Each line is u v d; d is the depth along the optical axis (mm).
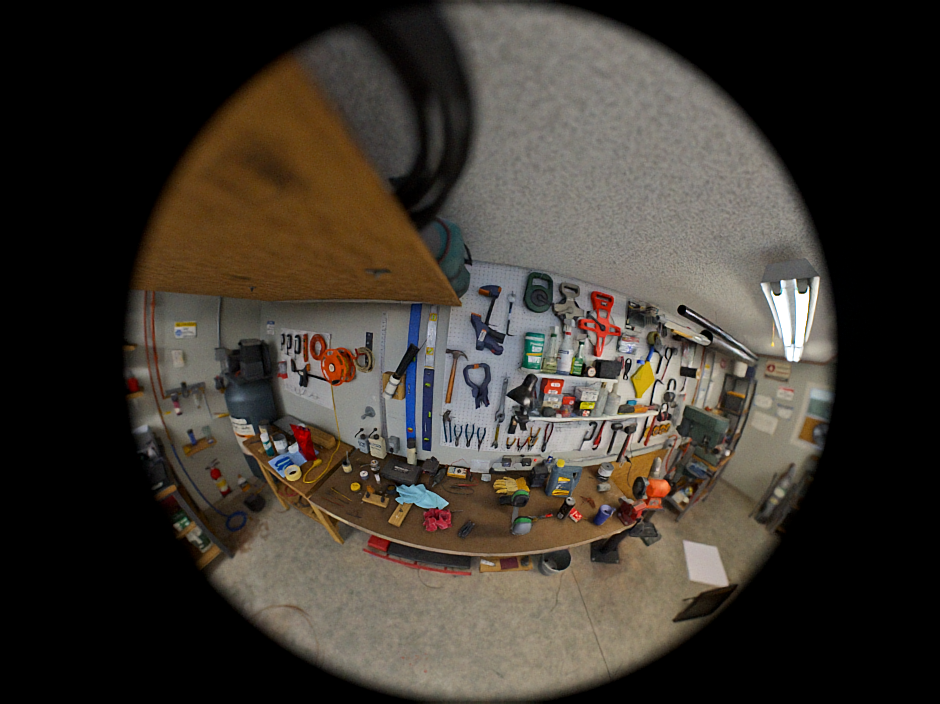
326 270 320
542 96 88
